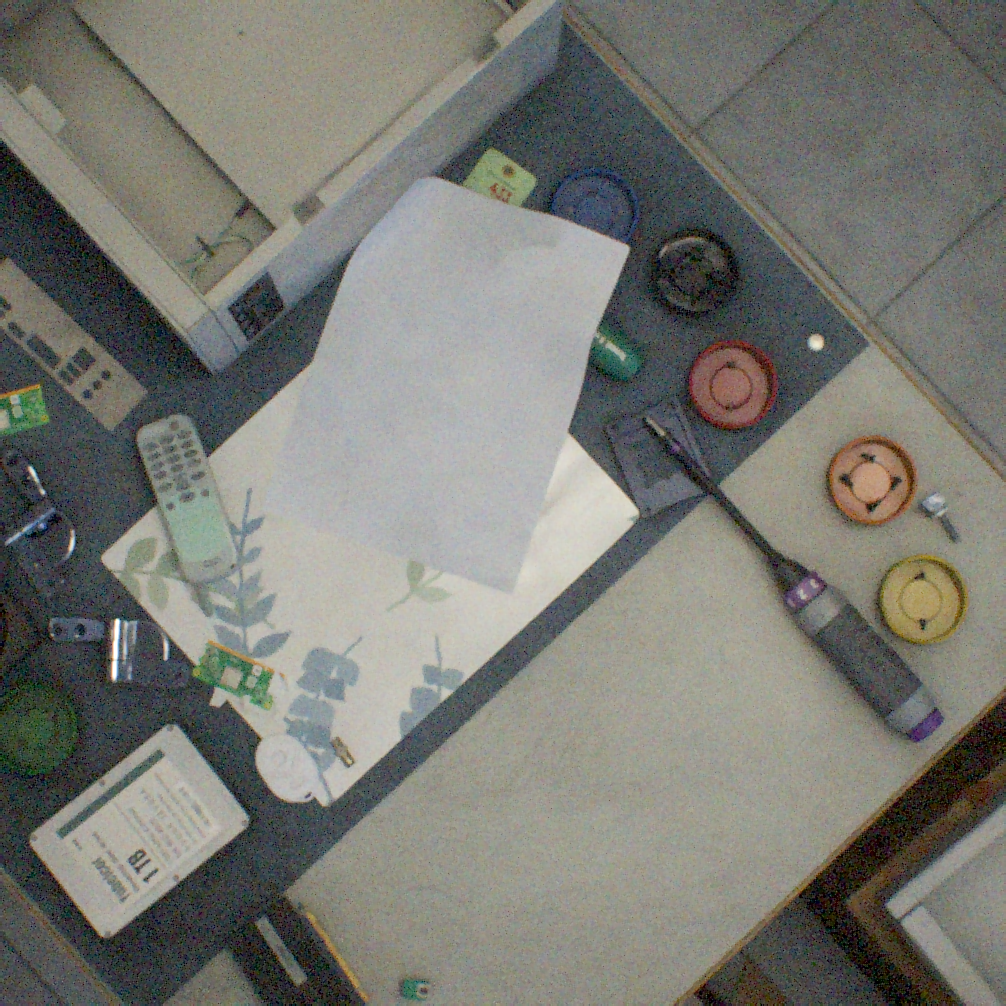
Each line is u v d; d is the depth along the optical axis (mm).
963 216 2604
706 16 2626
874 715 1773
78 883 1734
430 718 1771
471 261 1797
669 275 1800
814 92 2618
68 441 1792
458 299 1799
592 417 1793
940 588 1779
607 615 1781
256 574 1780
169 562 1781
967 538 1786
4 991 2521
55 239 1807
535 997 1753
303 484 1786
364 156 1627
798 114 2615
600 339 1768
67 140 1812
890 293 2596
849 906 2012
